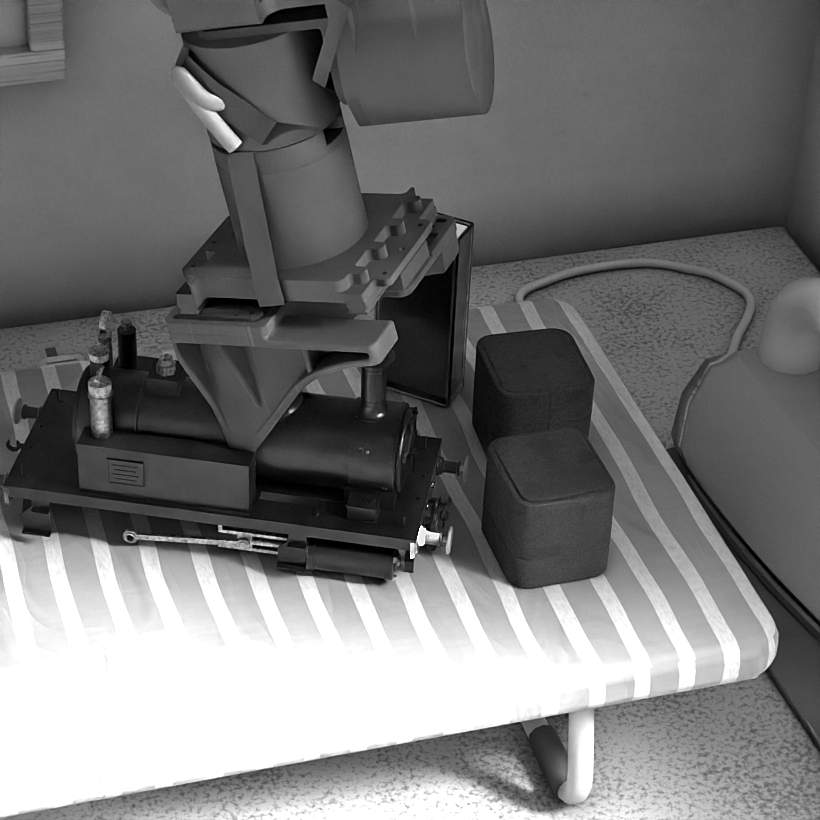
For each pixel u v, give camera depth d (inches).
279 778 43.85
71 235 55.45
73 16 52.08
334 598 41.45
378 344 37.29
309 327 38.07
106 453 40.96
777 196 61.03
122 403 41.40
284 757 38.96
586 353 48.03
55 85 52.97
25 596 41.20
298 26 35.83
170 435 41.31
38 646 40.15
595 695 40.30
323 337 37.71
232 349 38.92
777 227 60.80
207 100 36.27
